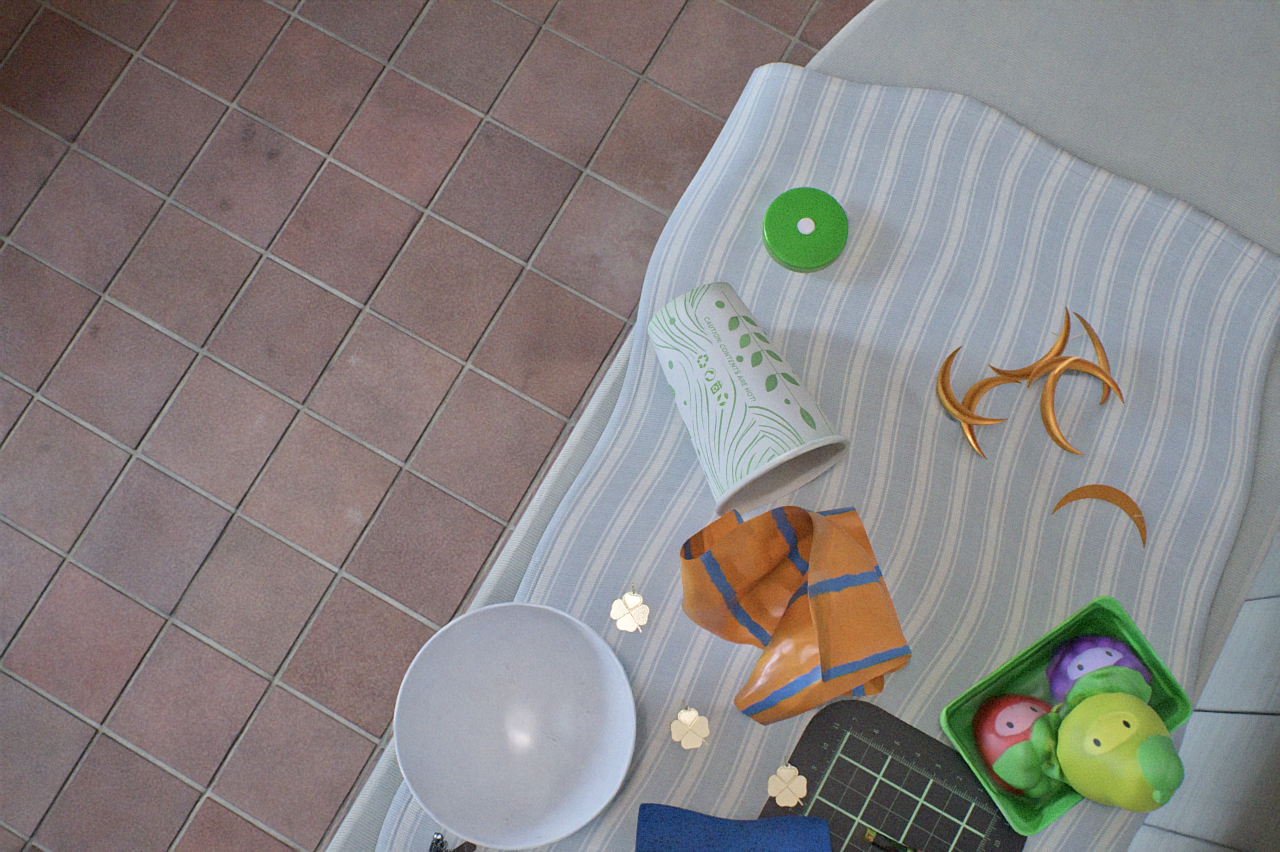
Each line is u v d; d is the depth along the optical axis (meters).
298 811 1.516
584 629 0.622
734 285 0.717
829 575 0.643
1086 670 0.622
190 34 1.704
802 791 0.661
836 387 0.706
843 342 0.711
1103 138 0.735
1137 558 0.689
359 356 1.621
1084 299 0.716
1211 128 0.737
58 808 1.515
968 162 0.731
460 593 1.566
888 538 0.690
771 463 0.618
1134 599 0.684
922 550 0.689
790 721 0.672
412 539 1.578
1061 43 0.747
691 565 0.619
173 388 1.613
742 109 0.745
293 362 1.619
